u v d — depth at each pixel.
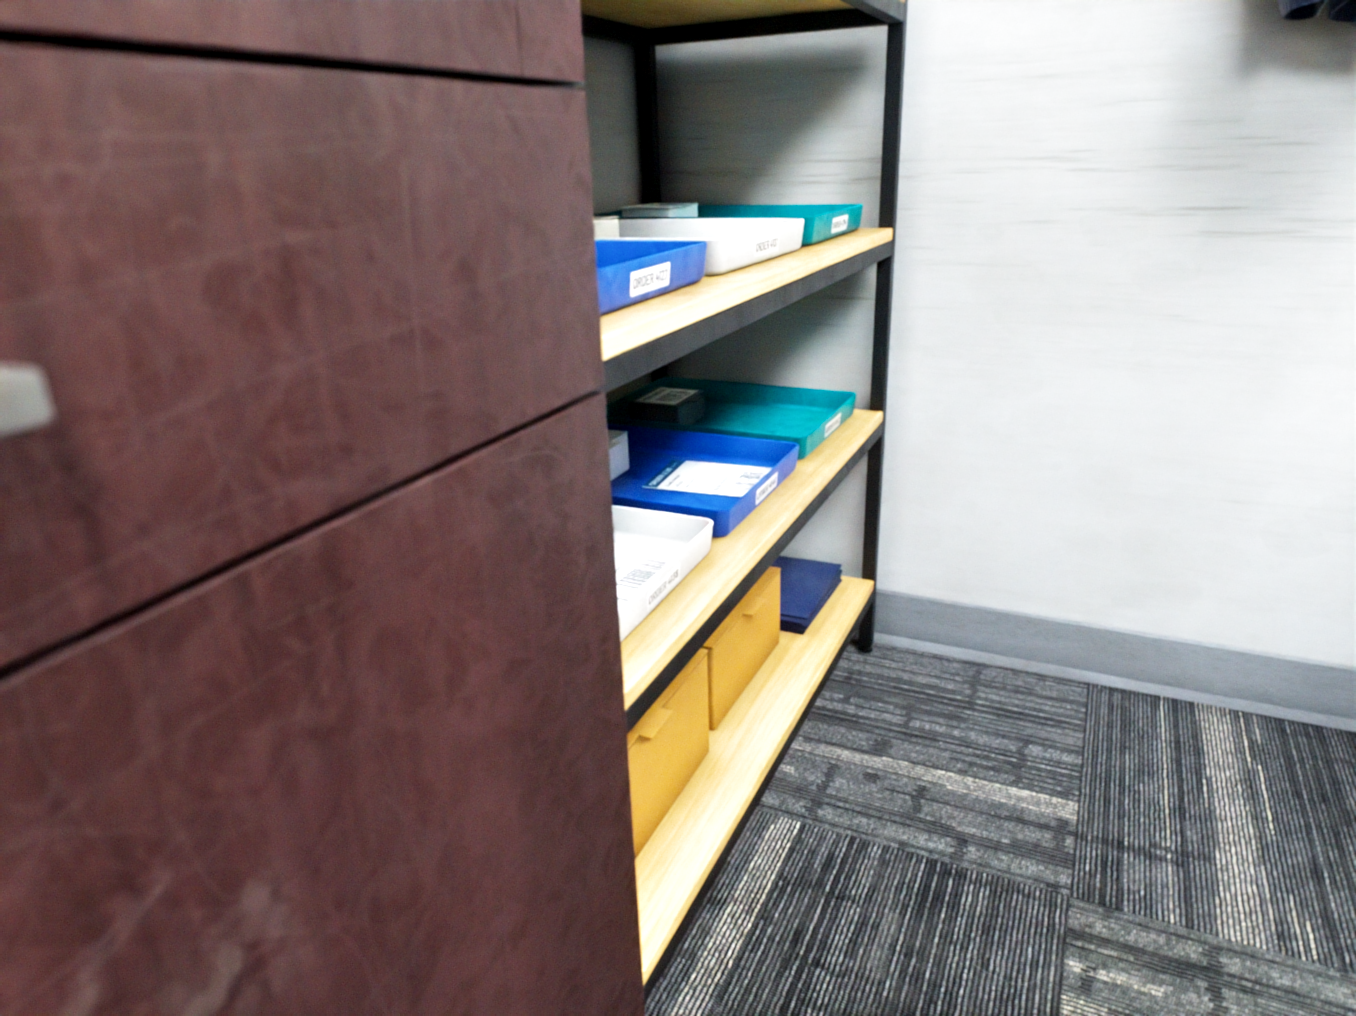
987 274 1.303
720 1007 0.916
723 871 1.090
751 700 1.181
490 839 0.448
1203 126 1.132
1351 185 1.090
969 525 1.447
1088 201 1.216
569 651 0.495
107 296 0.241
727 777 1.037
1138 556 1.352
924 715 1.375
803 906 1.035
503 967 0.475
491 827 0.447
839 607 1.412
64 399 0.234
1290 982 0.918
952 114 1.248
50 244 0.226
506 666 0.440
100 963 0.264
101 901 0.262
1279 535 1.260
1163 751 1.274
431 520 0.375
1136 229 1.203
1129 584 1.372
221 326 0.274
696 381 1.472
